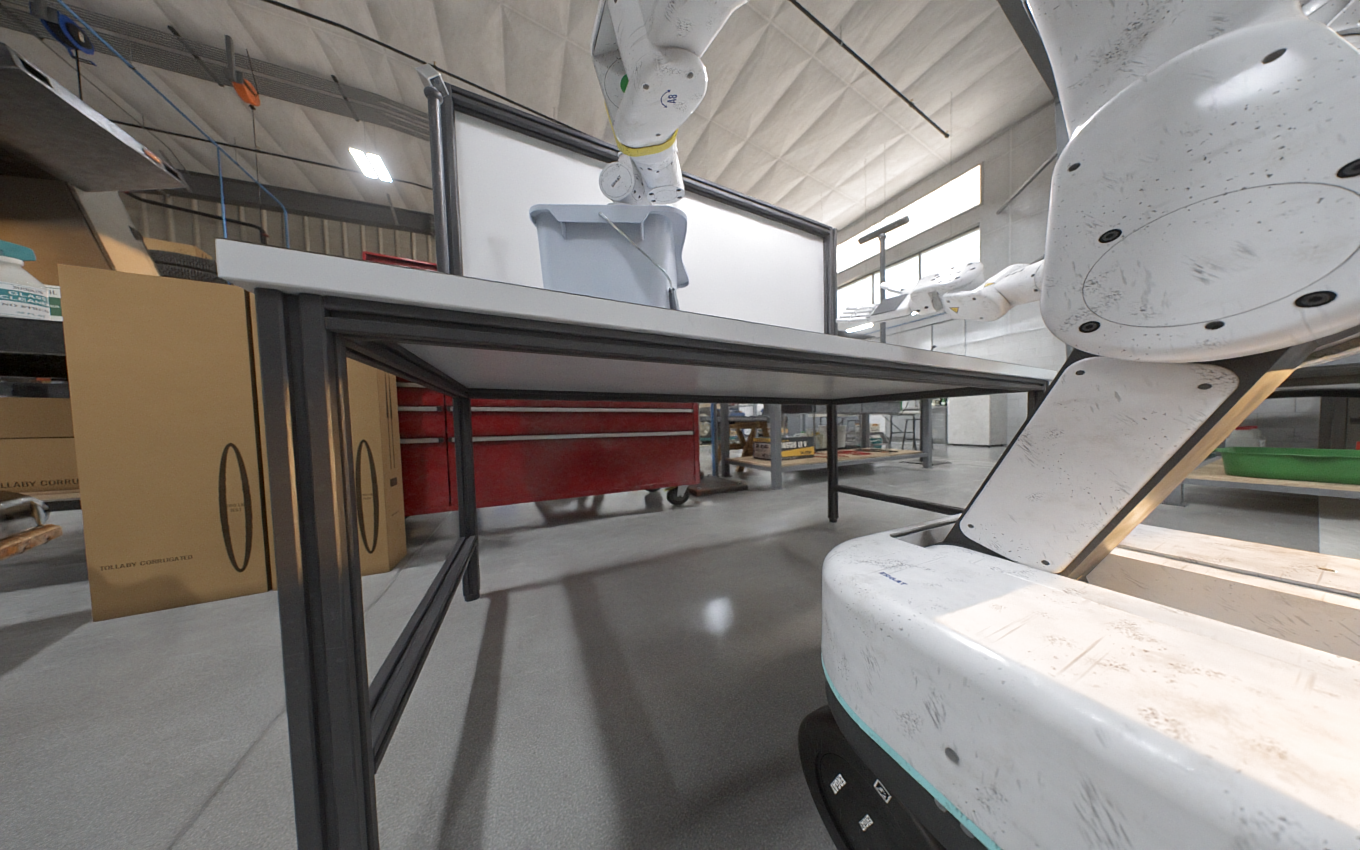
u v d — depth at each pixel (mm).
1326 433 3365
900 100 5045
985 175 5700
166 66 4609
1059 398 312
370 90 5209
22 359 1278
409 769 424
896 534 439
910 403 6956
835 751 326
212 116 5445
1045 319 282
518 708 513
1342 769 138
